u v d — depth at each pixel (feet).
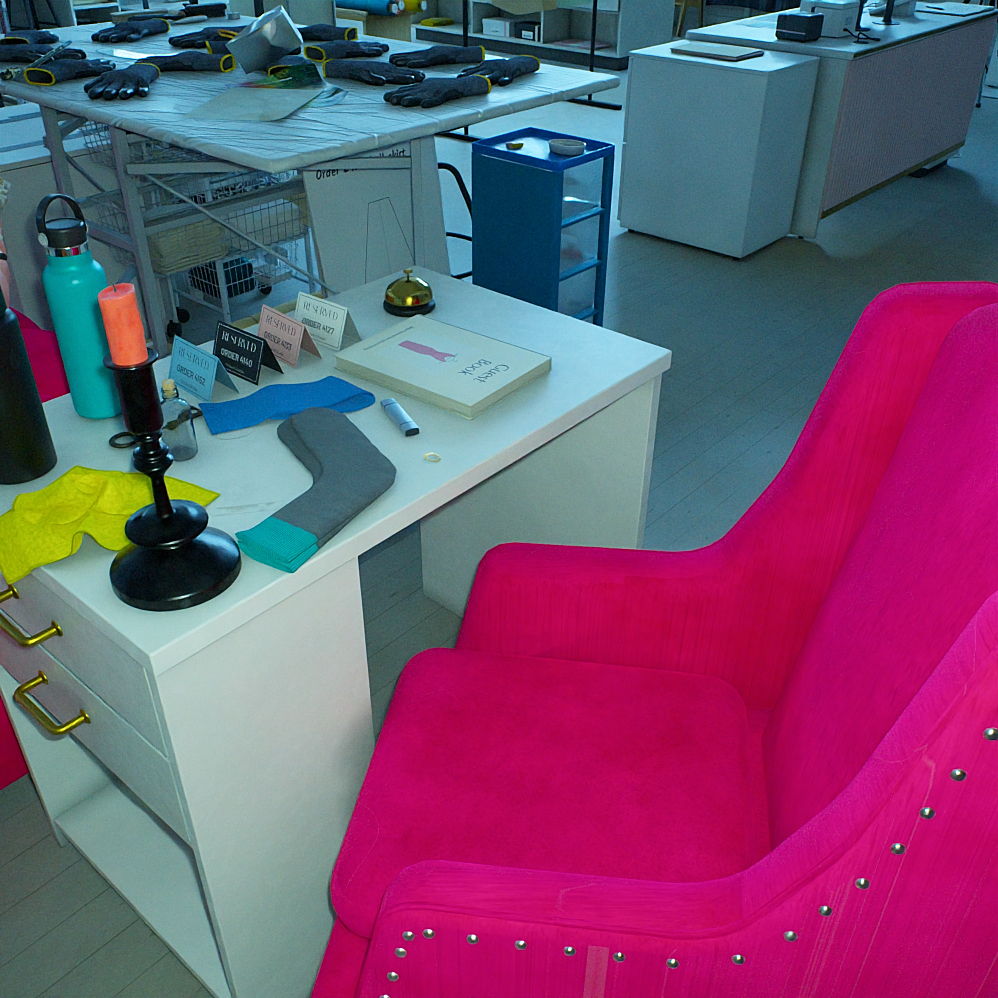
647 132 13.037
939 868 2.417
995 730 2.139
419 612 6.956
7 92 7.071
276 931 4.148
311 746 3.850
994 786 2.239
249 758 3.587
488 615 4.390
